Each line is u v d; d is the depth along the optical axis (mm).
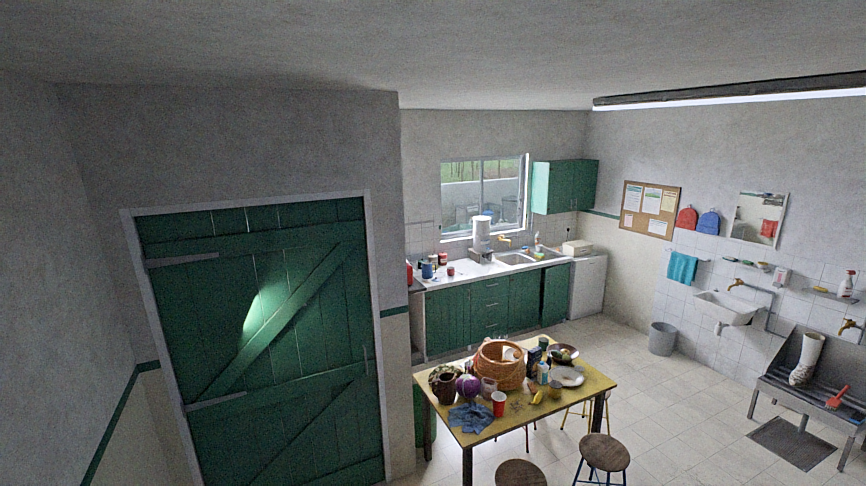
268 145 1859
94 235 1626
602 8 661
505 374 2492
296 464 2415
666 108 4012
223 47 917
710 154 3695
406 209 4202
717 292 3743
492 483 2741
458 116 4183
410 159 4072
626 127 4465
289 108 1857
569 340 4558
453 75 1465
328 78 1493
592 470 2698
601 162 4856
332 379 2347
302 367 2261
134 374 1811
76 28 732
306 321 2198
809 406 2895
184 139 1708
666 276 4186
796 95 1703
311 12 657
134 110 1607
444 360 4204
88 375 1386
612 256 4918
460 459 2944
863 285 2869
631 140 4432
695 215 3861
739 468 2828
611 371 3969
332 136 1977
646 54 1097
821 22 777
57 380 1193
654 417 3335
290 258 2066
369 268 2263
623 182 4610
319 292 2186
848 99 2803
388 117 2077
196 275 1889
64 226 1389
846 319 2925
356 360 2407
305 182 1978
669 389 3685
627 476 2778
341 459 2555
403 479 2783
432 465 2895
